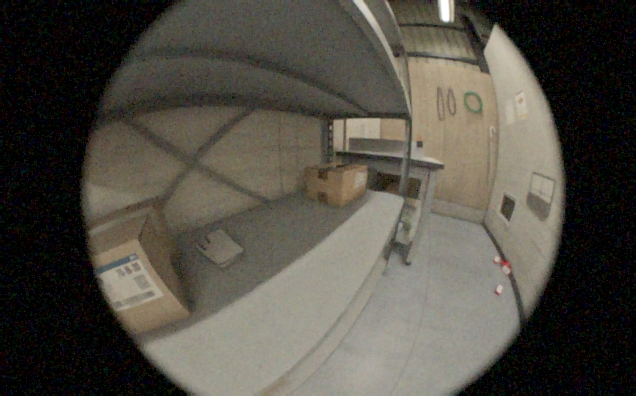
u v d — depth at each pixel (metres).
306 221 0.476
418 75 1.297
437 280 0.700
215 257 0.258
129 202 0.168
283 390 0.152
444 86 1.142
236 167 0.496
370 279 0.700
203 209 0.411
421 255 0.978
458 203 1.444
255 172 0.571
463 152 1.268
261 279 0.242
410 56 1.317
